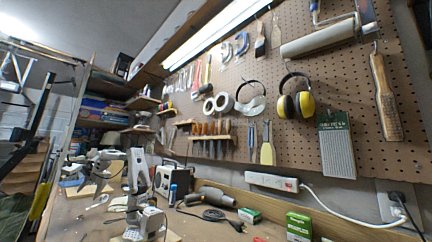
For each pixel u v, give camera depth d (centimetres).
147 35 251.0
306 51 57.5
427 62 40.4
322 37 51.2
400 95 39.6
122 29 240.6
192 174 90.1
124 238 36.8
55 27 243.3
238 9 78.3
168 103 135.8
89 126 242.3
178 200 74.4
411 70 42.2
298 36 63.4
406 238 34.5
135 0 191.7
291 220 45.5
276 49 69.7
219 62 98.8
